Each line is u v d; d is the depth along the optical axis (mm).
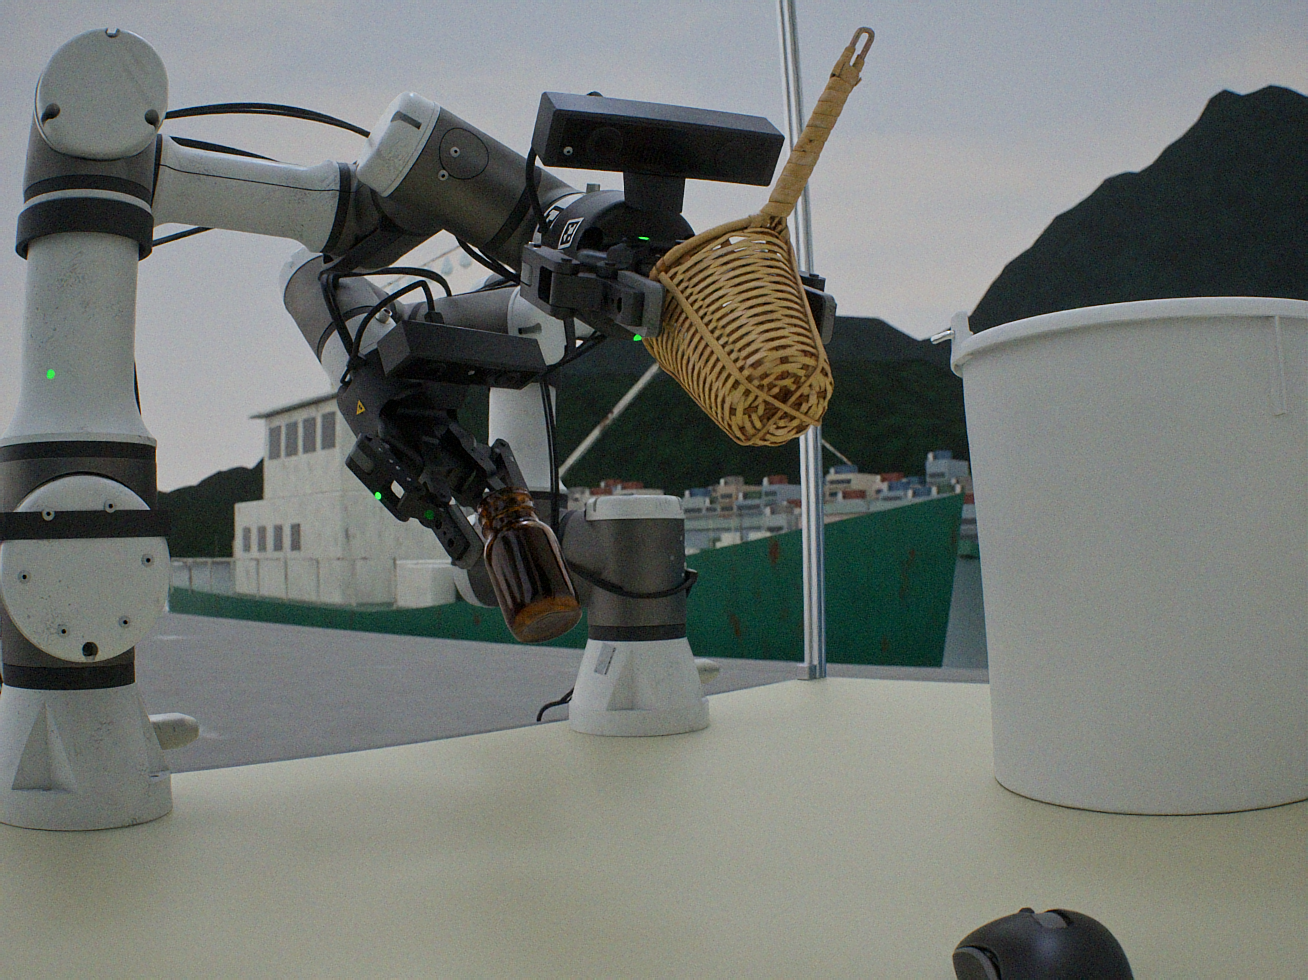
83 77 480
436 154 600
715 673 1046
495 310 817
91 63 482
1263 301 520
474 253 697
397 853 555
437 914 455
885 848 546
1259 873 425
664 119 509
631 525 961
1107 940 309
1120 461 562
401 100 597
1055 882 459
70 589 468
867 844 556
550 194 638
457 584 1036
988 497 662
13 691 572
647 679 944
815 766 777
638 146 512
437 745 895
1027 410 611
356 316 767
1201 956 343
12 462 478
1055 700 602
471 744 901
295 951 398
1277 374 521
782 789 705
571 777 763
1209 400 534
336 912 451
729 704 1120
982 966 320
